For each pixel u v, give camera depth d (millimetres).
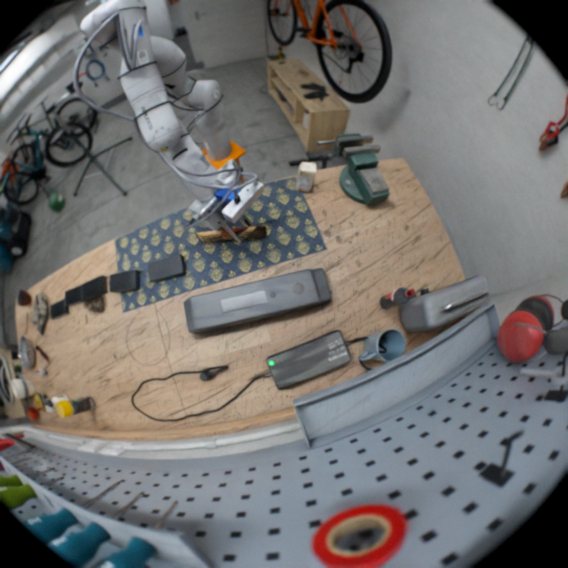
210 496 195
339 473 199
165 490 206
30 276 1654
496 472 64
